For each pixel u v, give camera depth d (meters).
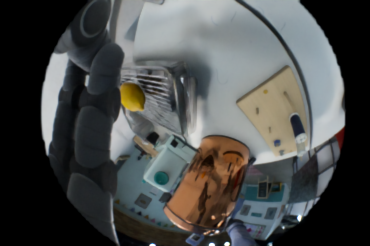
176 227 1.240
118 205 0.952
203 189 0.159
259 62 0.105
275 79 0.096
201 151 0.261
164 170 0.343
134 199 1.345
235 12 0.068
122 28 0.131
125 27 0.136
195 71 0.172
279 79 0.092
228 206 0.126
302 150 0.076
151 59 0.197
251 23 0.070
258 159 0.267
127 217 0.833
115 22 0.094
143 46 0.176
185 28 0.117
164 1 0.079
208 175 0.185
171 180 0.334
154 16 0.109
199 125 0.289
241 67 0.126
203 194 0.149
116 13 0.071
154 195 1.699
